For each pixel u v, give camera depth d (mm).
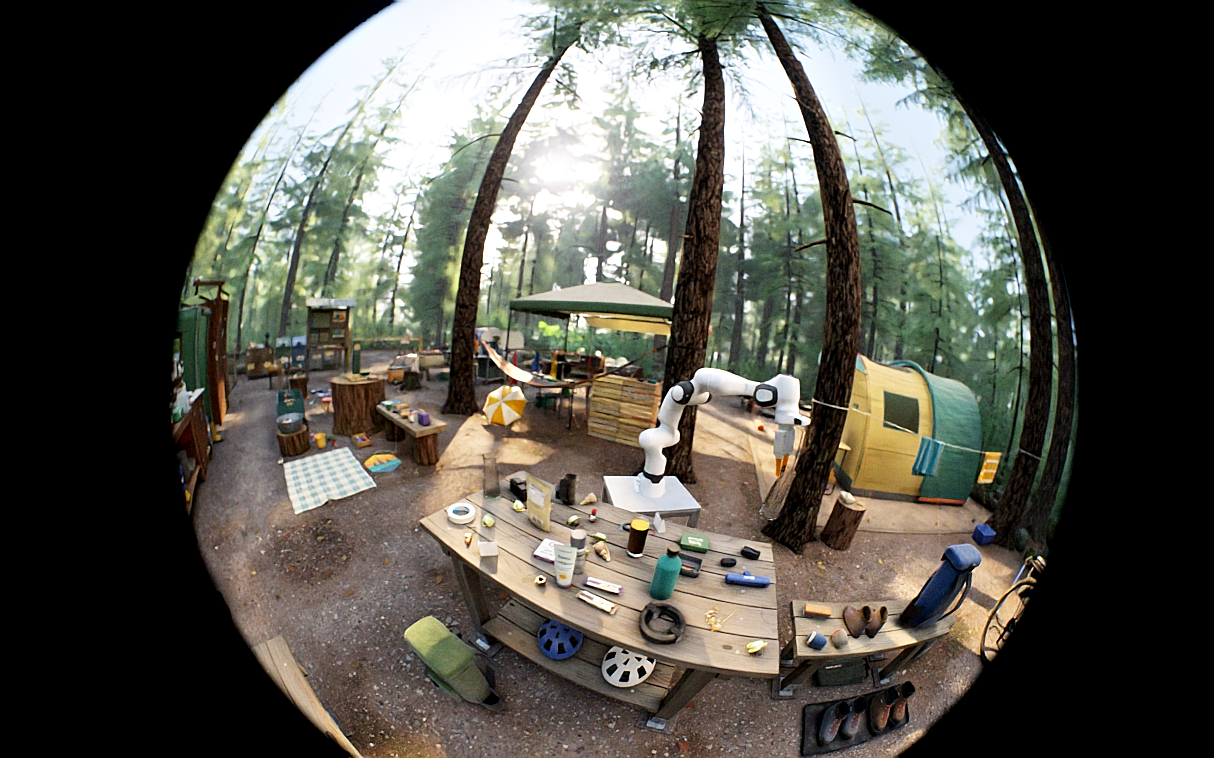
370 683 340
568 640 830
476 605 849
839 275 1677
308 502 1198
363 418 2720
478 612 857
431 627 610
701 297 2817
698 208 2675
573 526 1030
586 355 9886
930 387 2515
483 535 858
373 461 2251
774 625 561
